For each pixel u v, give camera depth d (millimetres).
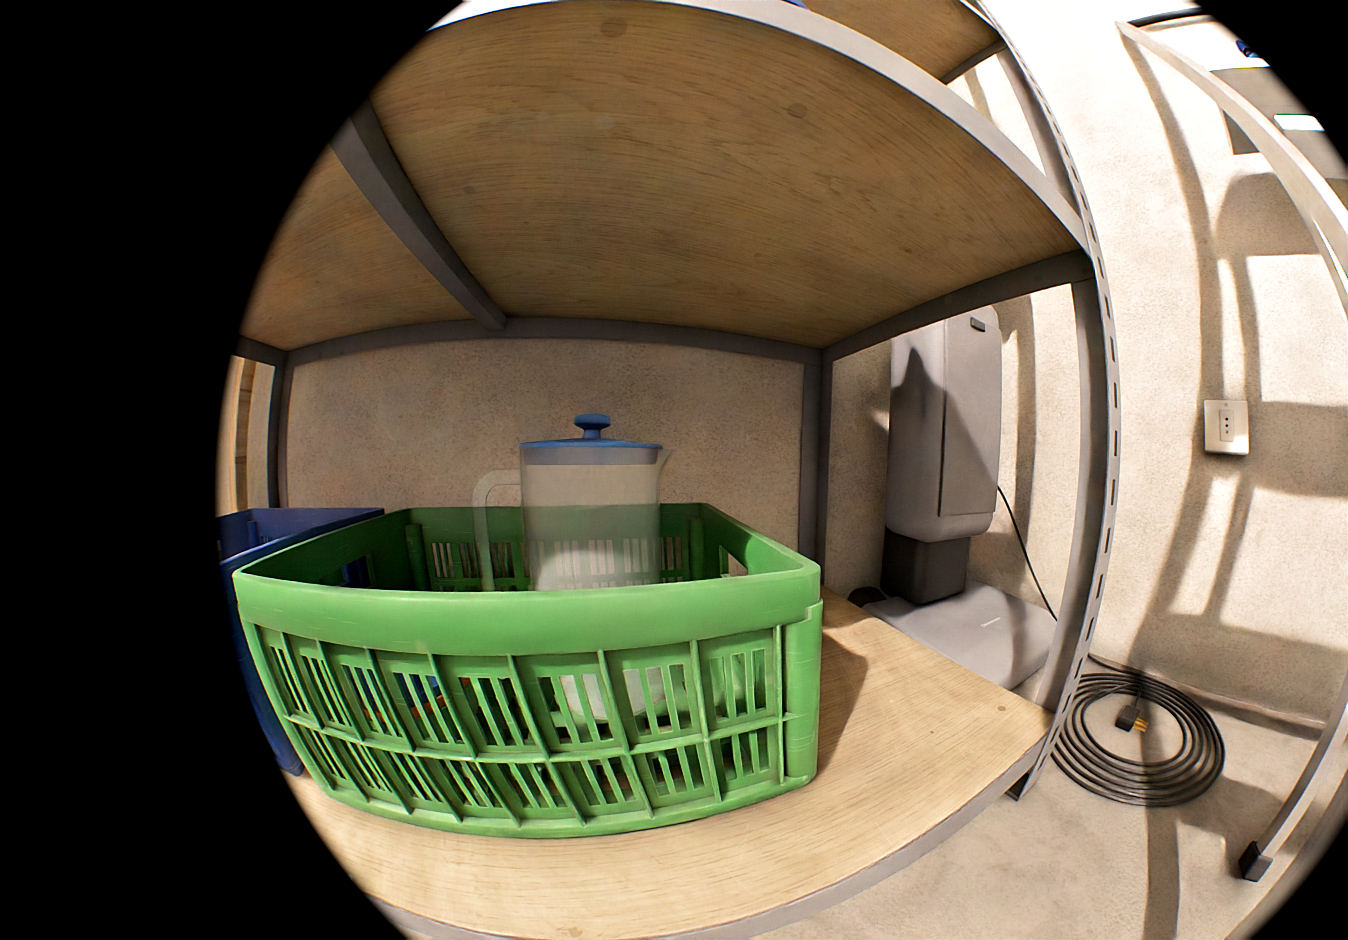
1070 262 235
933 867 180
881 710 288
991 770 201
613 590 127
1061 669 260
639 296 375
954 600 610
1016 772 211
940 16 162
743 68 92
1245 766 134
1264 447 253
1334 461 139
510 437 383
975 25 164
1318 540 165
